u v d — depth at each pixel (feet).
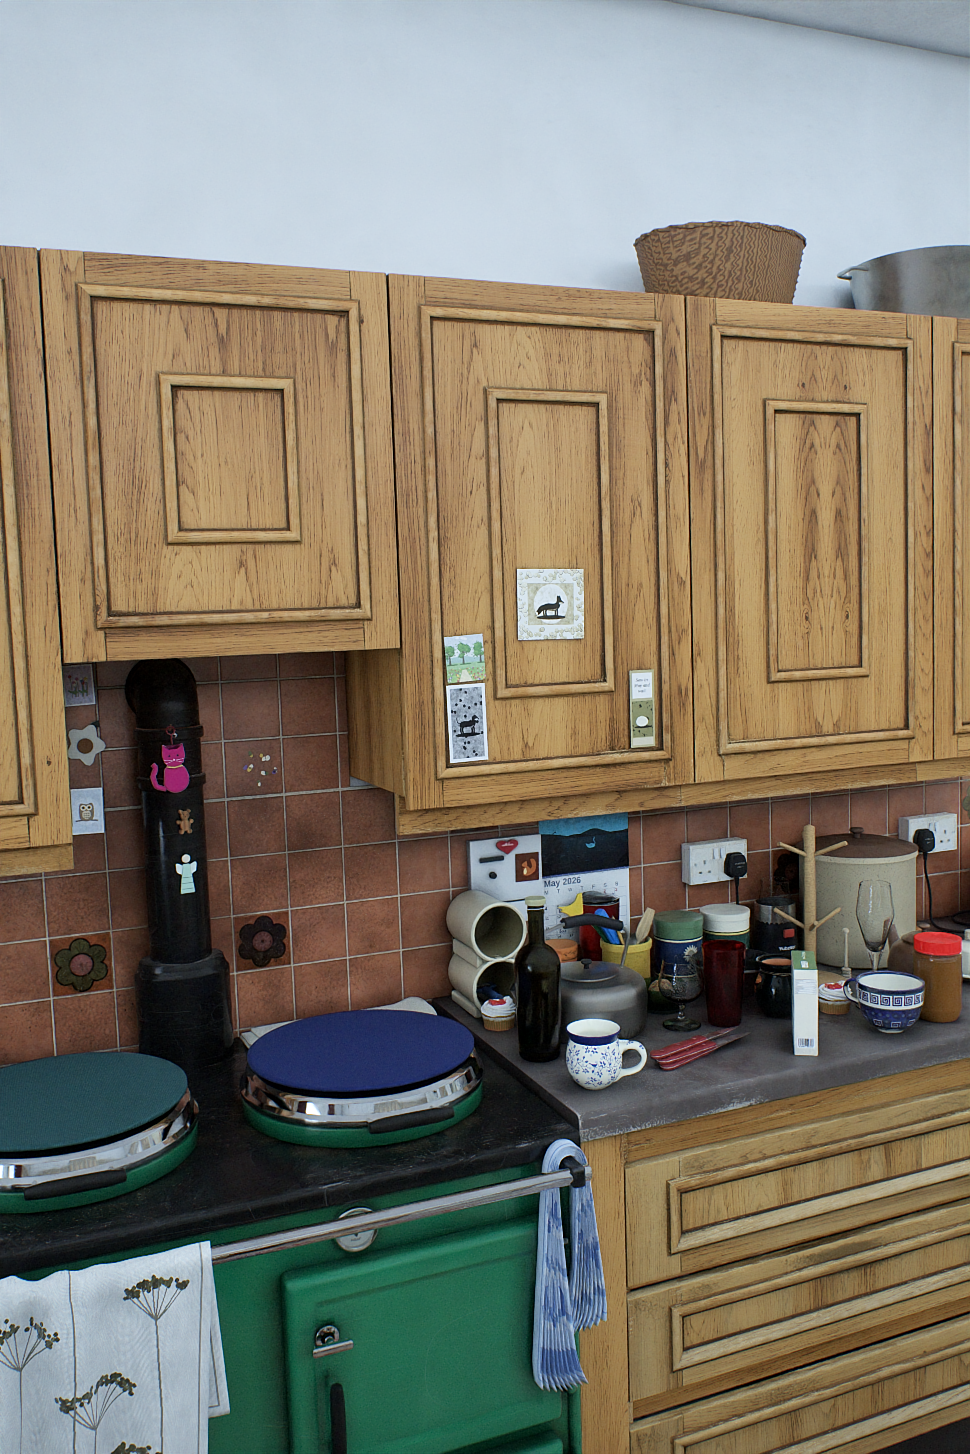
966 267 8.147
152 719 6.982
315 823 7.783
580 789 7.219
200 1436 5.252
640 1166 6.439
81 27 6.951
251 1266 5.592
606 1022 6.653
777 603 7.646
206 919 7.211
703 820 8.881
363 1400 5.737
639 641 7.302
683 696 7.440
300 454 6.454
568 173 8.155
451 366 6.736
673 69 8.396
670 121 8.415
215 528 6.310
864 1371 7.131
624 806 7.527
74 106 6.968
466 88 7.845
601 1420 6.461
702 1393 6.867
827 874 8.516
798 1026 6.892
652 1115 6.347
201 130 7.243
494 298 6.800
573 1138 6.095
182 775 6.937
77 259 5.965
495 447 6.838
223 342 6.262
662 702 7.368
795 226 8.857
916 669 8.106
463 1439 5.937
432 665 6.806
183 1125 5.925
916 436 7.973
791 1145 6.806
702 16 8.453
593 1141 6.319
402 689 6.794
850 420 7.770
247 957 7.677
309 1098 6.046
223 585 6.350
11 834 6.038
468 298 6.743
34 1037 7.223
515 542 6.954
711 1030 7.365
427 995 8.157
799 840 9.217
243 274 6.273
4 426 5.871
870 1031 7.247
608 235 8.298
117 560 6.141
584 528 7.112
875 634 7.962
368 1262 5.716
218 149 7.288
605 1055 6.426
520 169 8.024
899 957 7.767
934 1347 7.327
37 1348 4.979
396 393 6.625
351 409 6.532
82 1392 4.953
